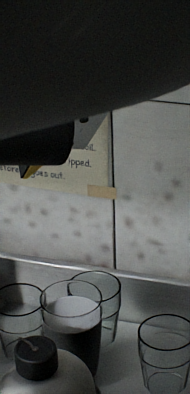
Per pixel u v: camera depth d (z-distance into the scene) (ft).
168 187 3.579
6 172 3.790
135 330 3.893
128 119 3.473
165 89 1.150
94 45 0.945
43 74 0.913
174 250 3.733
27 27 0.847
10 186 3.830
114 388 3.561
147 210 3.670
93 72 0.977
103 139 3.551
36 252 3.979
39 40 0.872
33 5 0.842
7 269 4.022
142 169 3.574
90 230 3.818
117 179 3.637
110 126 3.519
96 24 0.929
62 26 0.890
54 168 3.700
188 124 3.400
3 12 0.806
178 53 1.072
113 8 0.939
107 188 3.666
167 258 3.767
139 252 3.797
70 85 0.967
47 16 0.866
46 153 1.700
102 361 3.715
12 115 0.939
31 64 0.883
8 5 0.810
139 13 0.974
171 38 1.039
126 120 3.478
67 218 3.823
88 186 3.691
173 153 3.489
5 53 0.834
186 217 3.627
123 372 3.647
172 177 3.549
